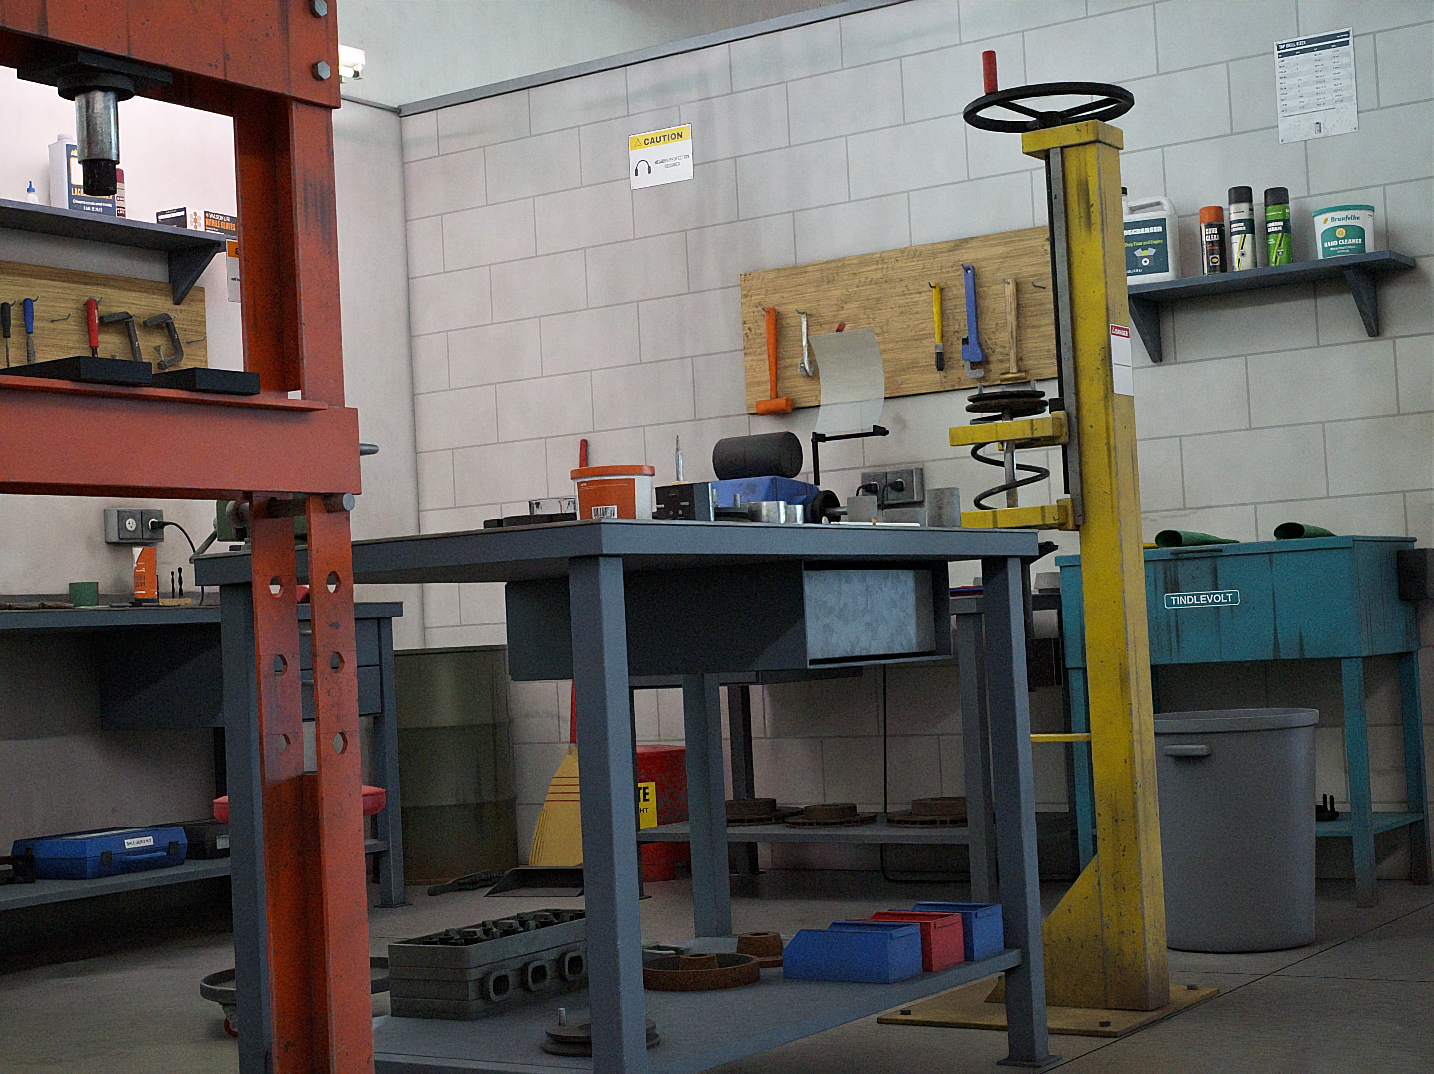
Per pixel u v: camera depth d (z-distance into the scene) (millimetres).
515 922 3461
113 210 6480
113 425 2489
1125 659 4070
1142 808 4074
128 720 6314
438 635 7710
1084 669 5789
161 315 6765
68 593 6481
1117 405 4103
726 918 4044
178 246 6801
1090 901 4111
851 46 6808
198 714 6157
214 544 6965
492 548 2835
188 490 2734
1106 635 4091
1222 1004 4146
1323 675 5977
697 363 7116
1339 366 5959
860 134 6788
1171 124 6230
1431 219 5827
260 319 2842
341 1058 2735
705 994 3377
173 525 6831
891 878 6522
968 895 6016
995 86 4118
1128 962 4062
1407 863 5848
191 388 2543
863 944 3411
